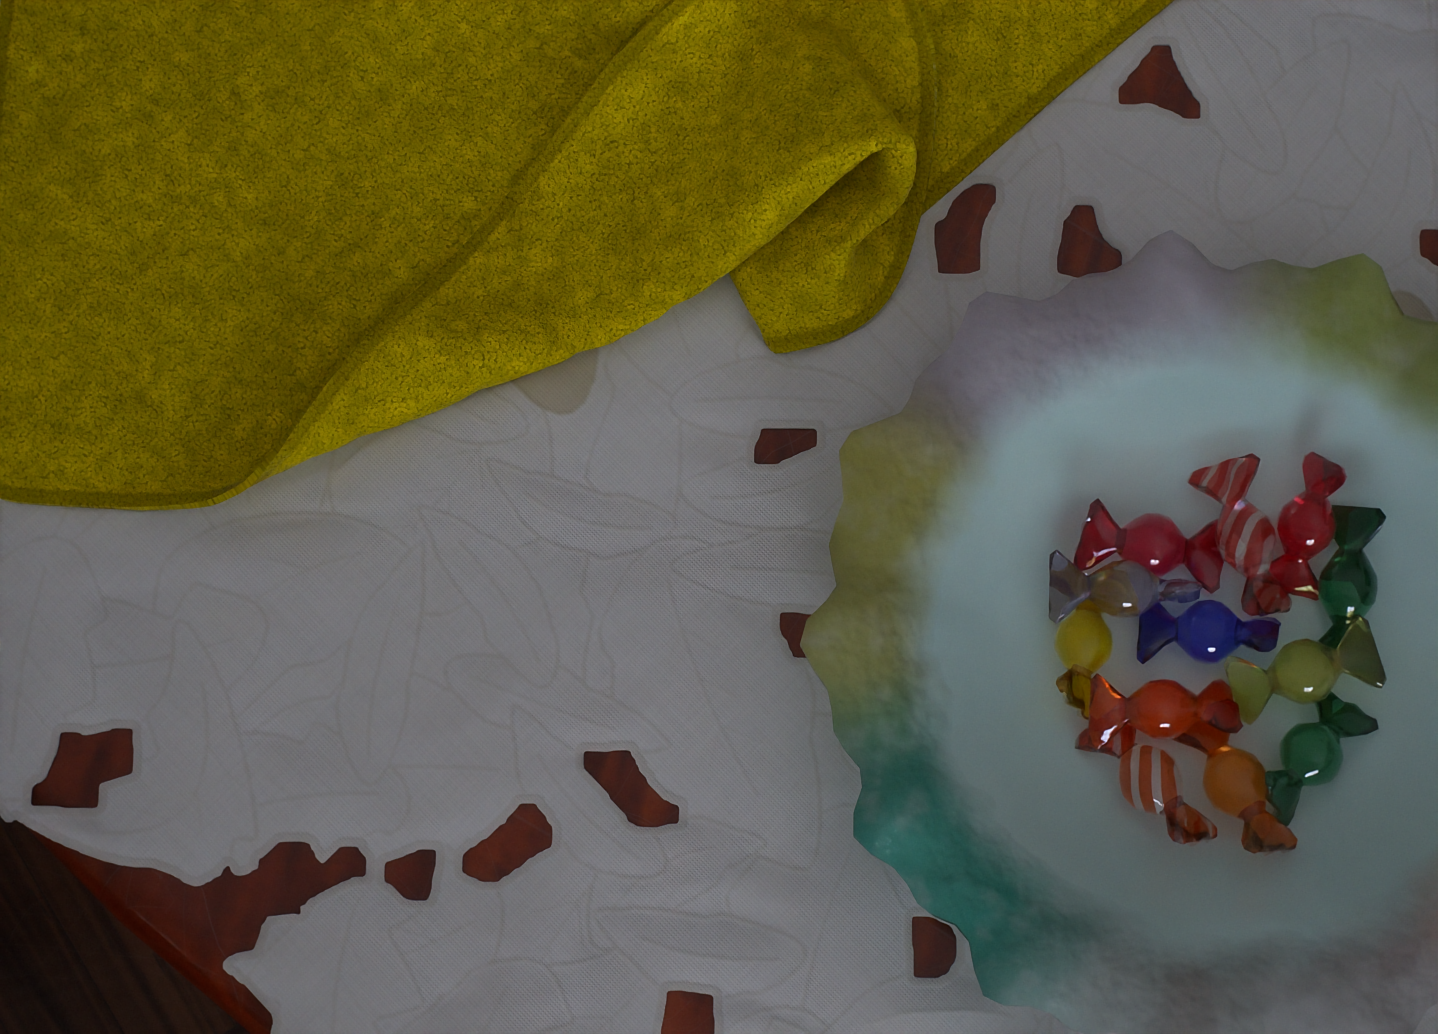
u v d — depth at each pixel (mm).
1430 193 1089
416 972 1036
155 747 1051
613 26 1086
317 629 1059
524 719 1052
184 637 1058
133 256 1082
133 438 1069
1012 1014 1033
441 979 1035
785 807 1046
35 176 1088
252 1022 1039
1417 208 1087
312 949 1037
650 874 1042
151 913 1042
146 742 1051
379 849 1044
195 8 1100
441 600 1061
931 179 1087
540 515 1066
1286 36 1100
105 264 1082
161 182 1088
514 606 1060
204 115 1092
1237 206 1088
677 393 1075
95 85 1094
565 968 1036
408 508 1067
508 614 1060
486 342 1063
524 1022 1032
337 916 1039
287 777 1049
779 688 1054
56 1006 1811
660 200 1079
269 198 1086
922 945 1038
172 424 1070
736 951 1037
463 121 1092
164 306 1079
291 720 1052
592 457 1070
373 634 1058
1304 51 1099
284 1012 1033
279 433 1069
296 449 1052
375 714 1053
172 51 1097
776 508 1067
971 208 1089
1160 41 1100
